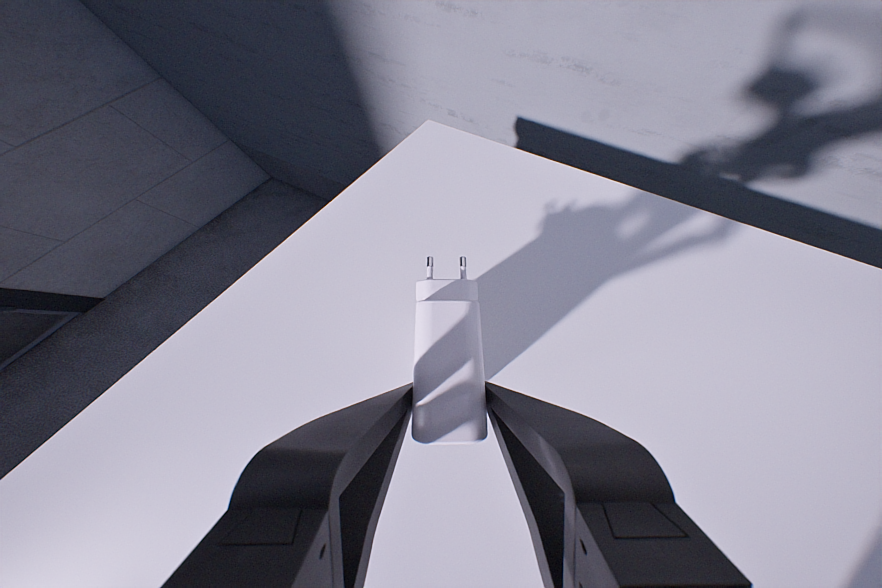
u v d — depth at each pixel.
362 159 0.679
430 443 0.093
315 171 0.902
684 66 0.244
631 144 0.335
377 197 0.226
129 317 0.935
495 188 0.233
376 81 0.420
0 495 0.140
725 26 0.212
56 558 0.130
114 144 0.747
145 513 0.138
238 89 0.625
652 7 0.219
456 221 0.217
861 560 0.136
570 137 0.363
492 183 0.235
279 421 0.156
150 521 0.137
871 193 0.273
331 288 0.191
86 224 0.803
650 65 0.254
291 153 0.847
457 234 0.212
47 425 0.796
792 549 0.137
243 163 1.074
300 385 0.164
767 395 0.167
